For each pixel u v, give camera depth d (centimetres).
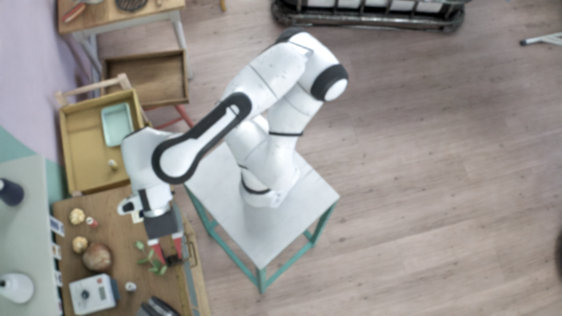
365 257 256.0
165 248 164.7
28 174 126.4
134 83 237.8
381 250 257.7
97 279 152.1
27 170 126.8
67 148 192.4
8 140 144.6
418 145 281.6
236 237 166.8
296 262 253.6
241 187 169.9
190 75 287.5
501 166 278.8
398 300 248.0
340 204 266.5
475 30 314.9
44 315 112.8
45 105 186.9
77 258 161.7
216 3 313.8
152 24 305.9
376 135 282.9
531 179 276.4
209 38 303.3
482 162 279.2
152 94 235.9
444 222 264.8
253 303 244.7
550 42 303.3
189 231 242.3
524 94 298.1
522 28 318.0
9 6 162.9
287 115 131.7
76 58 249.1
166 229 114.7
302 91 128.4
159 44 300.3
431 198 269.8
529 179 276.4
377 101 291.3
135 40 300.9
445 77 299.9
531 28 318.5
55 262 162.7
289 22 302.9
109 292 152.0
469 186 273.3
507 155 281.6
